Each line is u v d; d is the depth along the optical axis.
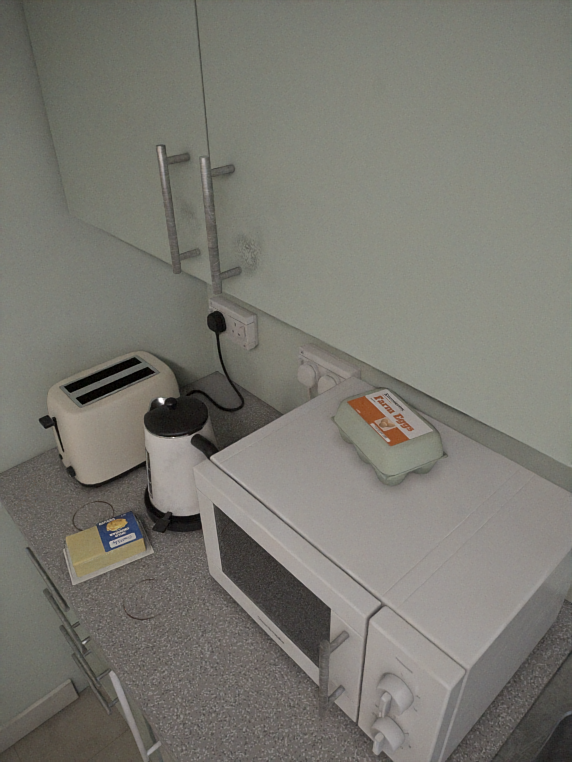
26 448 1.269
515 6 0.371
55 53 0.884
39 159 1.042
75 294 1.201
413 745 0.673
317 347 1.179
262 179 0.633
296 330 1.223
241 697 0.826
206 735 0.782
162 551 1.053
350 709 0.770
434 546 0.715
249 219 0.679
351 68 0.487
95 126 0.879
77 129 0.930
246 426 1.357
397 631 0.621
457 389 0.542
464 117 0.429
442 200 0.473
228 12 0.569
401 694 0.619
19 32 0.936
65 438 1.135
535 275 0.437
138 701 0.823
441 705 0.590
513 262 0.447
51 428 1.293
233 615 0.939
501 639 0.637
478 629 0.618
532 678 0.837
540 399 0.477
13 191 1.034
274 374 1.357
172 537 1.080
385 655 0.637
